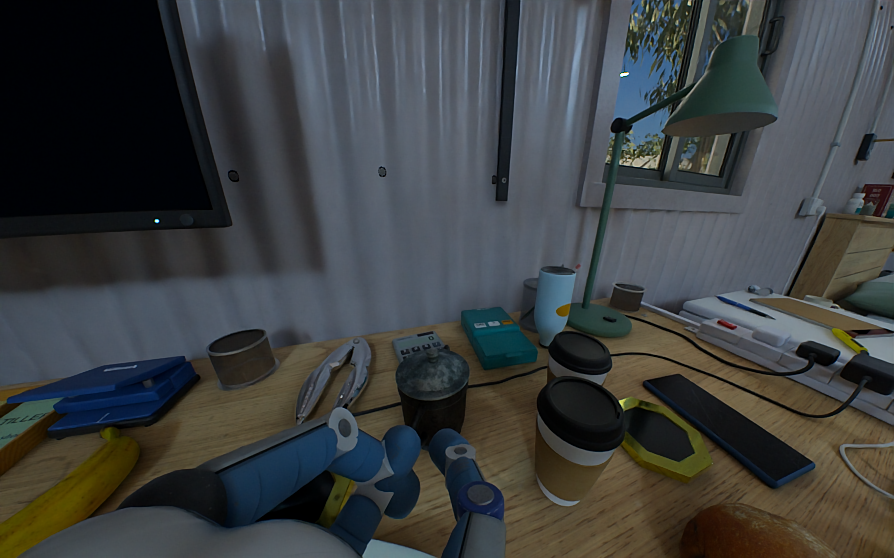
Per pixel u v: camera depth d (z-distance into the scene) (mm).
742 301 635
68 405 240
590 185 548
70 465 210
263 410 288
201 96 305
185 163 201
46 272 296
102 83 166
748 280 1039
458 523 74
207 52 294
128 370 267
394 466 106
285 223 388
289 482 63
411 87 381
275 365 367
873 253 1280
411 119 395
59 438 233
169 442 242
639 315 565
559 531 183
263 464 58
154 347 374
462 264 529
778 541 128
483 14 371
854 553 154
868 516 175
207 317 392
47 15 142
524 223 545
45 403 264
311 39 324
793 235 1060
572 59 453
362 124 372
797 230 1049
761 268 1042
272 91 332
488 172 471
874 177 1243
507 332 426
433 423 225
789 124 750
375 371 363
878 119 964
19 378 327
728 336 418
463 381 231
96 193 186
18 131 156
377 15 338
